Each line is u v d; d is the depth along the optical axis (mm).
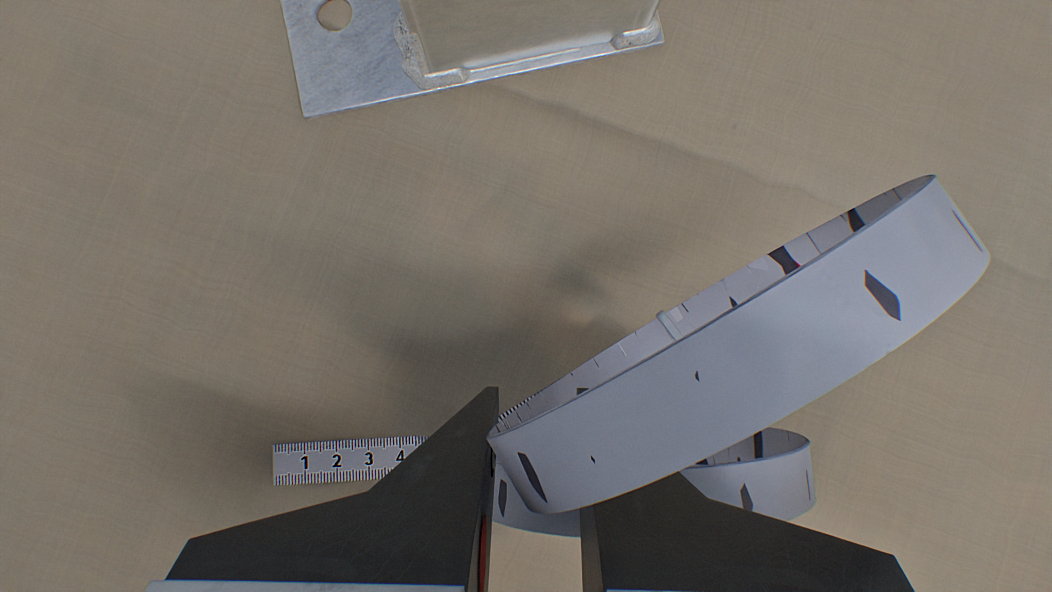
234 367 212
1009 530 209
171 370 212
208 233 216
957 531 209
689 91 219
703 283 215
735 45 221
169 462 210
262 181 217
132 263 215
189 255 215
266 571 83
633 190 217
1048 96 219
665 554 85
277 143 218
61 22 221
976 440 211
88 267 215
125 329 213
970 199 217
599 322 214
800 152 218
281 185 217
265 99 219
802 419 211
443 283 215
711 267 215
